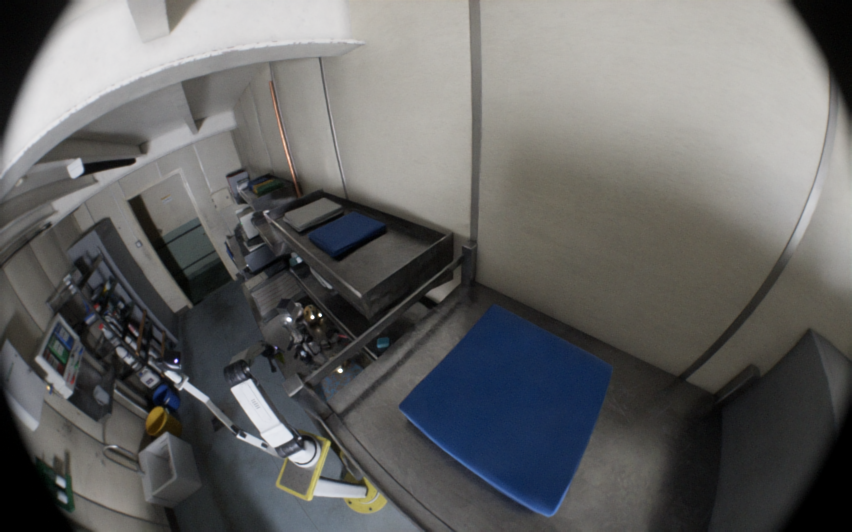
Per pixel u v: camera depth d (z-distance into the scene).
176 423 1.297
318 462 0.683
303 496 0.568
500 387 0.344
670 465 0.203
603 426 0.298
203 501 0.880
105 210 1.372
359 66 0.513
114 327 1.135
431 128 0.487
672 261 0.281
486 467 0.239
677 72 0.159
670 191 0.244
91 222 1.224
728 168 0.164
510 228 0.488
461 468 0.286
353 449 0.313
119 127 0.576
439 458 0.301
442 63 0.382
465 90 0.388
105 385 0.838
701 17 0.089
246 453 1.327
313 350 1.187
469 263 0.577
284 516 0.988
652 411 0.290
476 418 0.303
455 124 0.444
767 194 0.127
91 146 0.424
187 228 3.121
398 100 0.501
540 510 0.182
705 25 0.092
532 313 0.527
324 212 0.842
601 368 0.330
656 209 0.271
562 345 0.382
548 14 0.224
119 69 0.128
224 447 1.321
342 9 0.404
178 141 1.505
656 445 0.240
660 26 0.138
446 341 0.486
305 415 1.683
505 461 0.243
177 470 0.856
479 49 0.322
